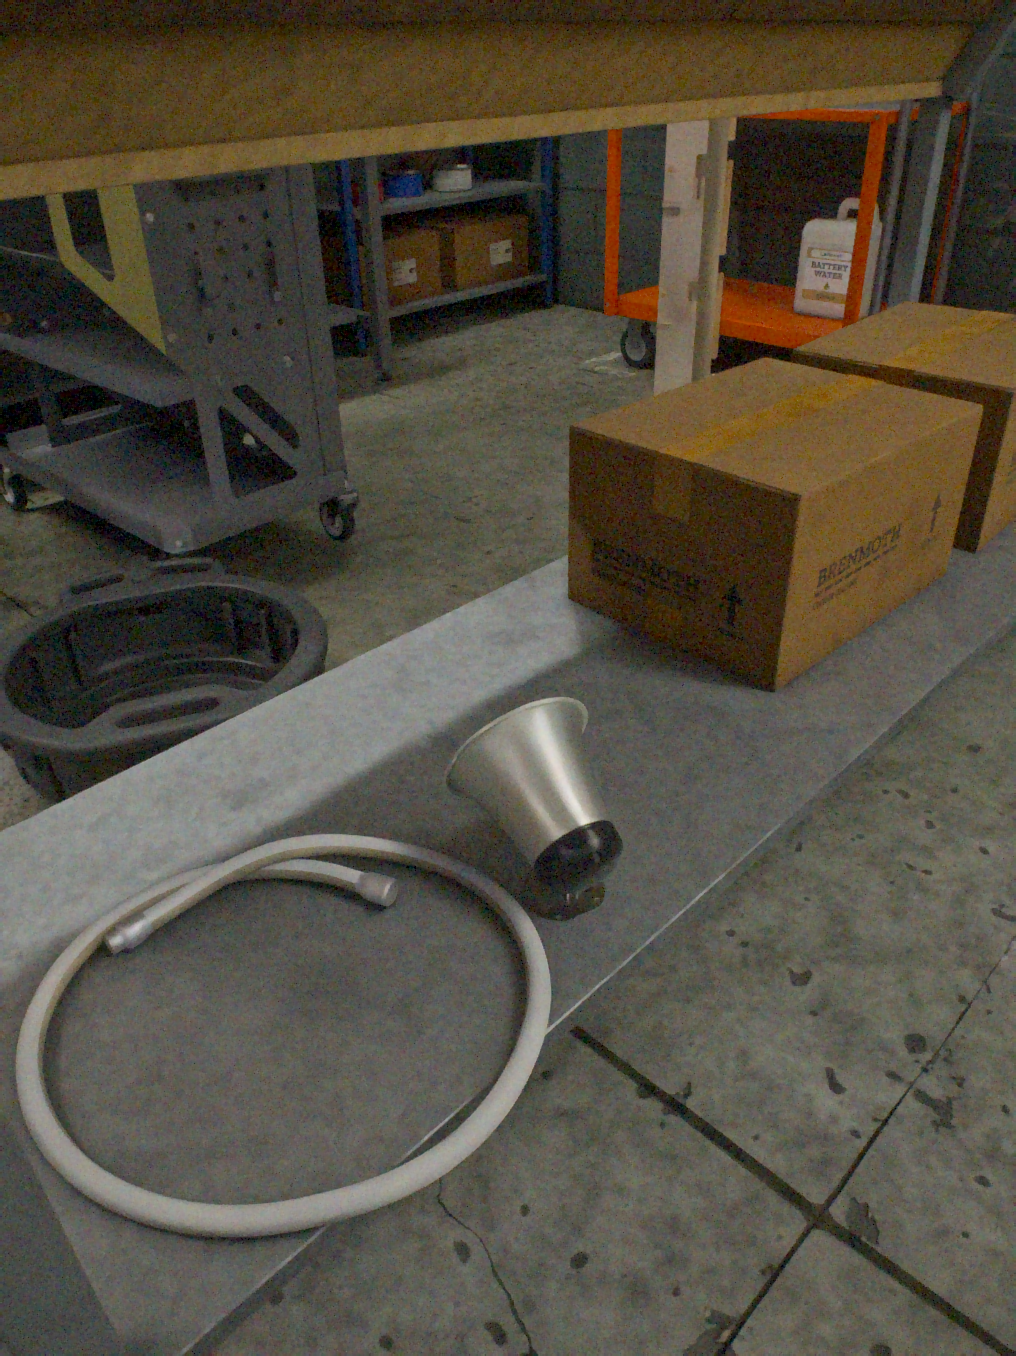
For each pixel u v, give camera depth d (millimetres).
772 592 1005
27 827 898
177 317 1578
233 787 940
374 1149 630
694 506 1035
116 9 647
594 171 3406
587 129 1071
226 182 1556
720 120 2012
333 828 889
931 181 1652
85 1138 640
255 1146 633
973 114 2429
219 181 1547
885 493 1059
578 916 794
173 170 778
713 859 845
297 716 1037
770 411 1142
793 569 979
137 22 663
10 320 2634
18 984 747
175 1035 706
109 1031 710
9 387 2364
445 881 830
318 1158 626
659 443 1063
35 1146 635
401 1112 652
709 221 2077
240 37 741
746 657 1063
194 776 956
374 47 827
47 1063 688
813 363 1358
